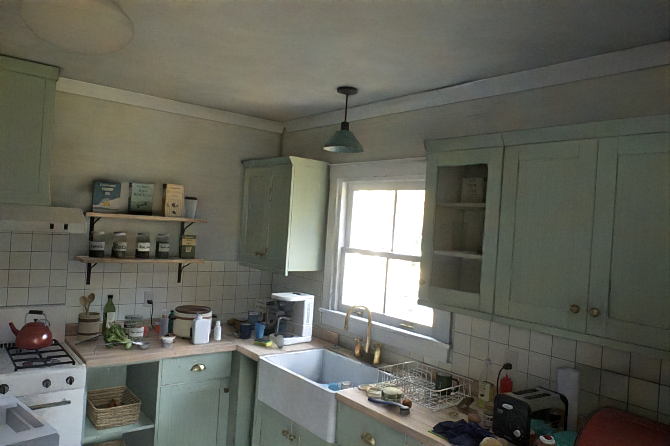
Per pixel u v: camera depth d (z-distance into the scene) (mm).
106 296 3440
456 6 1806
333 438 2564
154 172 3613
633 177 1808
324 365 3391
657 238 1739
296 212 3545
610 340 1833
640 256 1778
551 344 2339
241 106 3670
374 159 3351
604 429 1874
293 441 2836
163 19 2110
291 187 3513
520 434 2000
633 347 1773
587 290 1906
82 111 3307
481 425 2229
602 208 1879
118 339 3059
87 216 3352
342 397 2502
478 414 2362
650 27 1874
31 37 2450
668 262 1710
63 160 3250
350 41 2221
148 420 3118
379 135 3325
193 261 3577
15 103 2820
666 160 1730
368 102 3301
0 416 2318
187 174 3764
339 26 2060
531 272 2094
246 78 2922
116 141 3445
